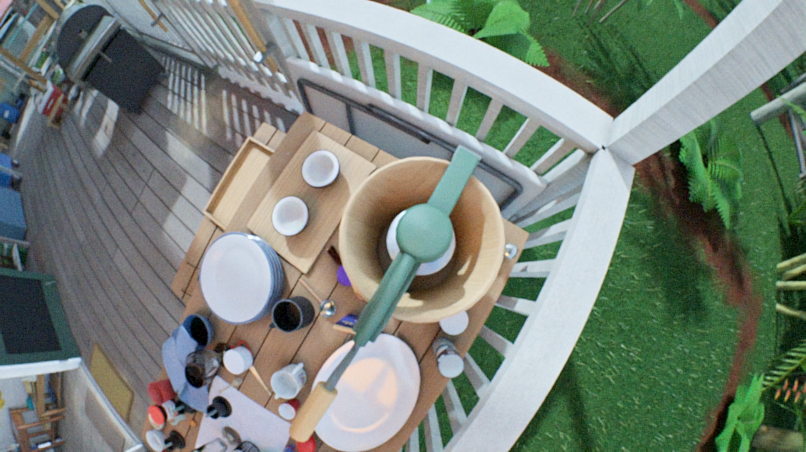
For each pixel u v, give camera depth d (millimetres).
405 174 525
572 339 502
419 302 540
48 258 1557
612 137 576
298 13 738
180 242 1549
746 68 183
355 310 725
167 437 619
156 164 1688
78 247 1569
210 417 600
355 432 638
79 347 1365
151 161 1698
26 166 1910
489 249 489
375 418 649
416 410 659
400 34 679
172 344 651
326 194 778
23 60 1194
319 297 735
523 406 476
